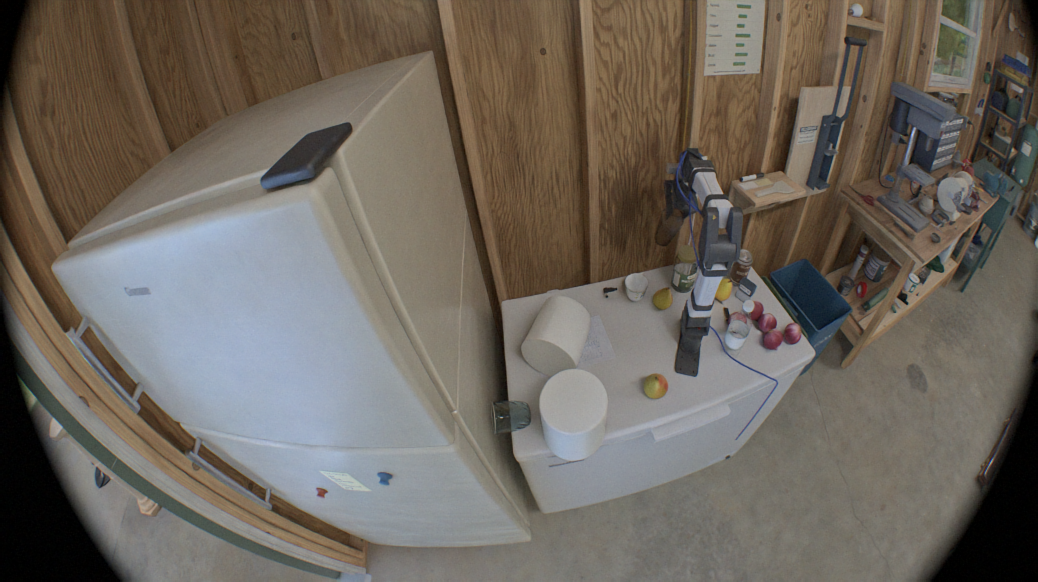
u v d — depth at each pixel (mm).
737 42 1057
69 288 238
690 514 1080
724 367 845
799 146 1187
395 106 472
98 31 367
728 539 936
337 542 901
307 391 368
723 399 775
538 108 1118
